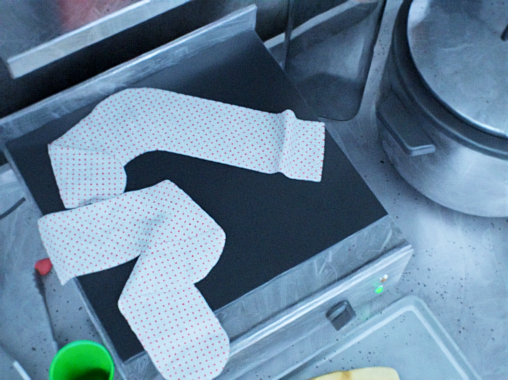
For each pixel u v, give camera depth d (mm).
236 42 1247
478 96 1096
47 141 1161
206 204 1124
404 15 1197
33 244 1274
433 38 1136
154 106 1189
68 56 1191
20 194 1311
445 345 1214
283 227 1112
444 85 1110
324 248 1100
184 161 1153
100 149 1155
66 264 1080
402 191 1333
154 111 1185
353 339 1216
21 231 1283
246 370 1163
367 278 1107
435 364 1206
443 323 1236
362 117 1394
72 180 1123
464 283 1265
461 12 1148
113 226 1102
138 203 1118
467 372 1194
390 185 1338
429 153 1194
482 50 1117
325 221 1118
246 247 1098
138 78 1207
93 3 858
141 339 1035
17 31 839
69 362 1124
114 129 1169
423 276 1268
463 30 1134
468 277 1270
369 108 1402
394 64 1173
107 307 1055
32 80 1191
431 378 1196
